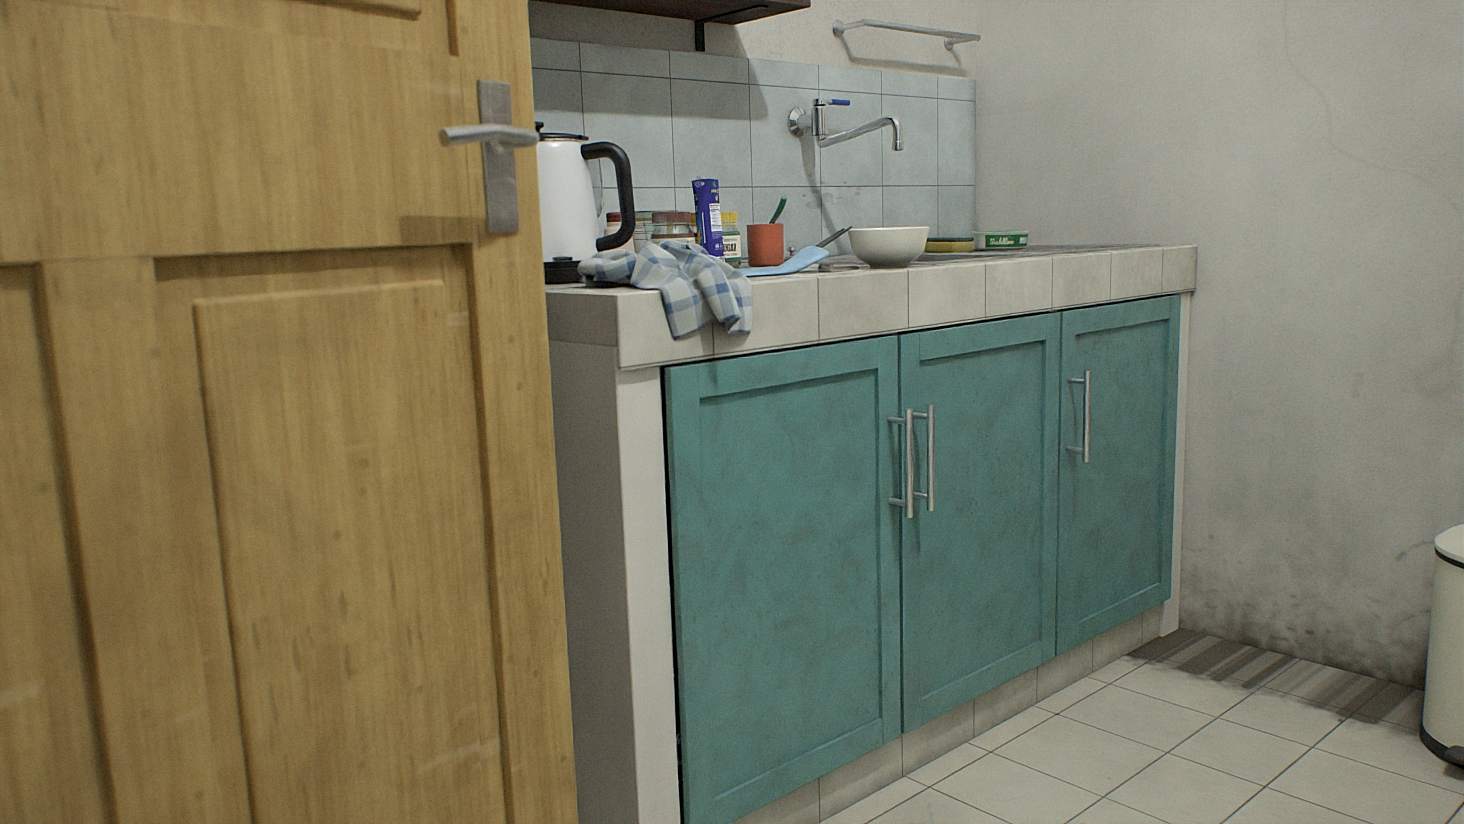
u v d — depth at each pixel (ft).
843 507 5.690
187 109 2.944
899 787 6.256
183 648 3.036
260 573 3.235
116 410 2.843
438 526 3.783
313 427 3.350
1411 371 7.050
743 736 5.374
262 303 3.183
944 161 8.976
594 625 5.077
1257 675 7.575
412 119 3.555
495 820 4.139
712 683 5.198
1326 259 7.338
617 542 4.841
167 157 2.908
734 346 5.052
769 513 5.335
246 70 3.074
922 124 8.745
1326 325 7.395
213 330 3.066
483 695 4.045
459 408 3.857
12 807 2.718
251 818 3.292
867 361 5.656
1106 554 7.549
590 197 5.738
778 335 5.232
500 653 4.057
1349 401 7.352
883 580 5.925
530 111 3.983
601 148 5.649
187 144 2.950
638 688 4.935
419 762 3.783
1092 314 7.058
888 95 8.444
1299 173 7.391
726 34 7.355
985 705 6.851
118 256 2.821
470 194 3.776
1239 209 7.719
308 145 3.250
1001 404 6.536
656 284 4.847
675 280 4.798
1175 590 8.358
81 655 2.853
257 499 3.211
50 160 2.673
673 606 7.537
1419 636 7.228
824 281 5.403
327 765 3.474
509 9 3.866
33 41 2.625
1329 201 7.276
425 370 3.691
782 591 5.451
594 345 4.770
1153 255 7.528
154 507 2.942
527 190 3.997
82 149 2.732
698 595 5.044
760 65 7.547
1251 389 7.827
